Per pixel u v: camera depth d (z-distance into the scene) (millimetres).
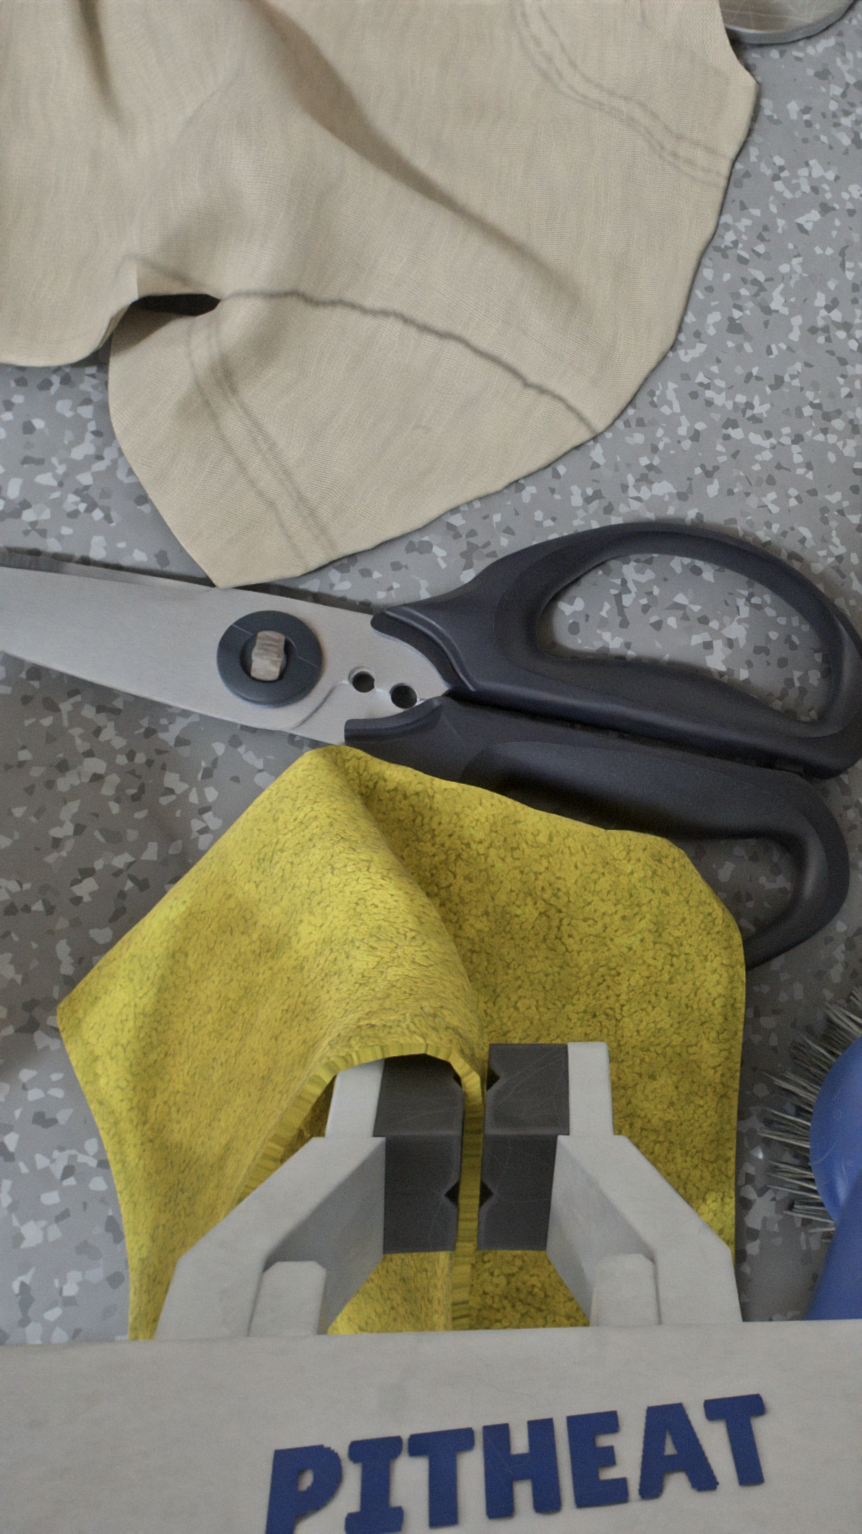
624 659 263
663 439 278
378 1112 139
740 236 295
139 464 246
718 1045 240
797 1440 102
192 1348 103
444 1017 149
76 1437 95
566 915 226
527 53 291
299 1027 167
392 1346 106
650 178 289
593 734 246
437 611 244
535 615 253
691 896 236
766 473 282
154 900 232
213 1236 121
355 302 260
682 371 283
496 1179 142
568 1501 96
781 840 255
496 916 225
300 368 259
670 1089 238
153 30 256
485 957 226
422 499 260
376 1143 135
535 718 256
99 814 233
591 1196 135
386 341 265
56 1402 97
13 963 224
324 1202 127
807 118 308
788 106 307
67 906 228
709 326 287
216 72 250
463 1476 96
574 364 274
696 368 284
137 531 247
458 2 289
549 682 246
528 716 256
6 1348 101
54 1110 220
